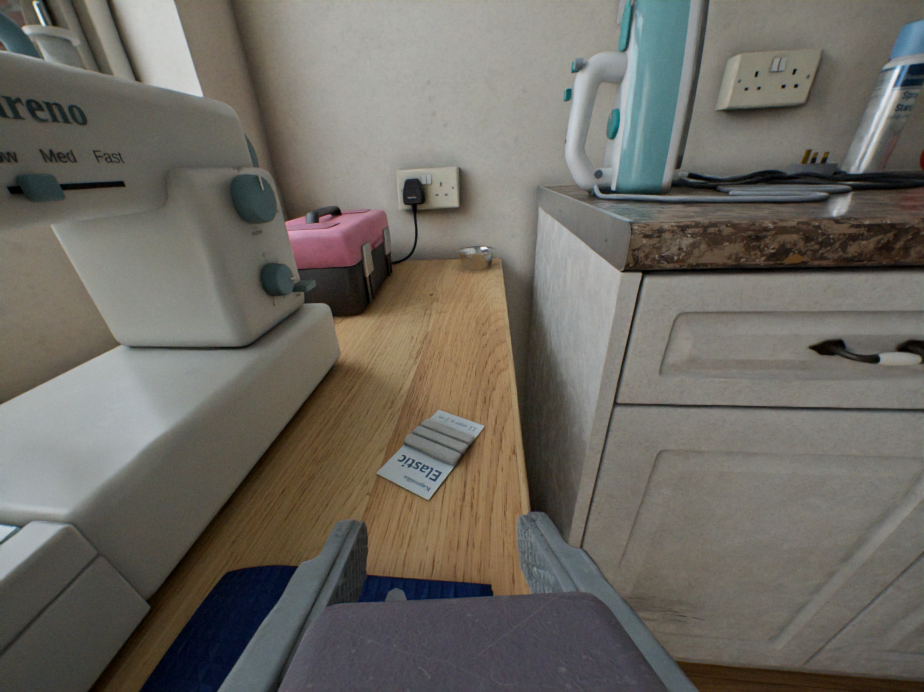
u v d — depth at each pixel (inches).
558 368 22.00
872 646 21.04
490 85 27.93
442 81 28.17
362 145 31.16
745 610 20.26
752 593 19.37
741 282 11.23
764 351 12.31
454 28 26.43
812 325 11.76
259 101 30.35
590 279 15.09
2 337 14.34
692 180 24.73
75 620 5.71
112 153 7.49
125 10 22.51
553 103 28.02
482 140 29.89
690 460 15.30
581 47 26.10
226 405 9.16
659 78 16.30
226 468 9.16
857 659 21.58
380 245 26.77
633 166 18.07
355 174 32.42
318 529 8.88
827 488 15.04
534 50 26.52
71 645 5.65
